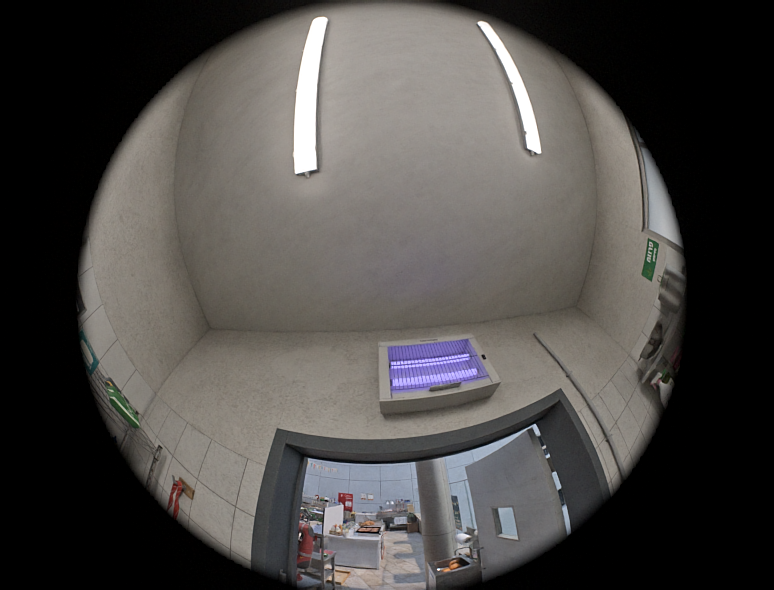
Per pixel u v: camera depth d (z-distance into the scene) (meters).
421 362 0.612
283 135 0.439
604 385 0.269
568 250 0.673
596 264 0.622
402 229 0.665
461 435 0.379
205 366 0.581
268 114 0.363
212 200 0.521
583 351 0.499
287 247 0.681
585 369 0.406
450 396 0.449
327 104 0.387
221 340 0.792
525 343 0.679
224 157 0.425
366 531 1.049
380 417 0.473
